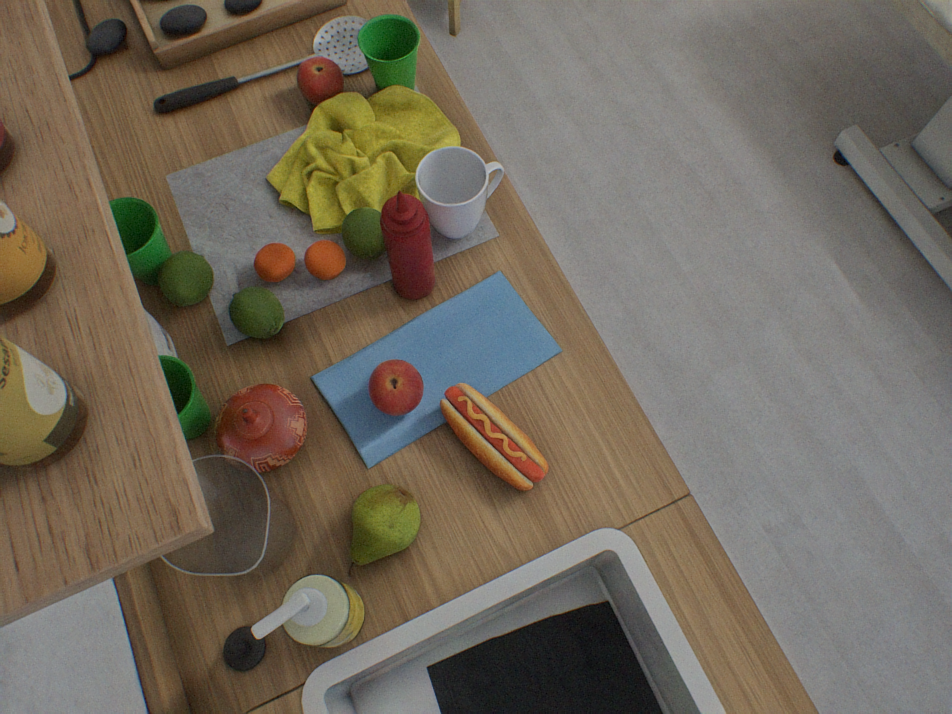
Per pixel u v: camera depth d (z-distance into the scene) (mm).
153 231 926
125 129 1050
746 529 1719
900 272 1983
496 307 937
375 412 883
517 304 938
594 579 966
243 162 1026
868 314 1934
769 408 1834
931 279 1975
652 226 2039
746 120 2182
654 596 800
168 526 419
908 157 2007
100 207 503
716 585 809
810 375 1868
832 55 2279
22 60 553
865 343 1902
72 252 489
